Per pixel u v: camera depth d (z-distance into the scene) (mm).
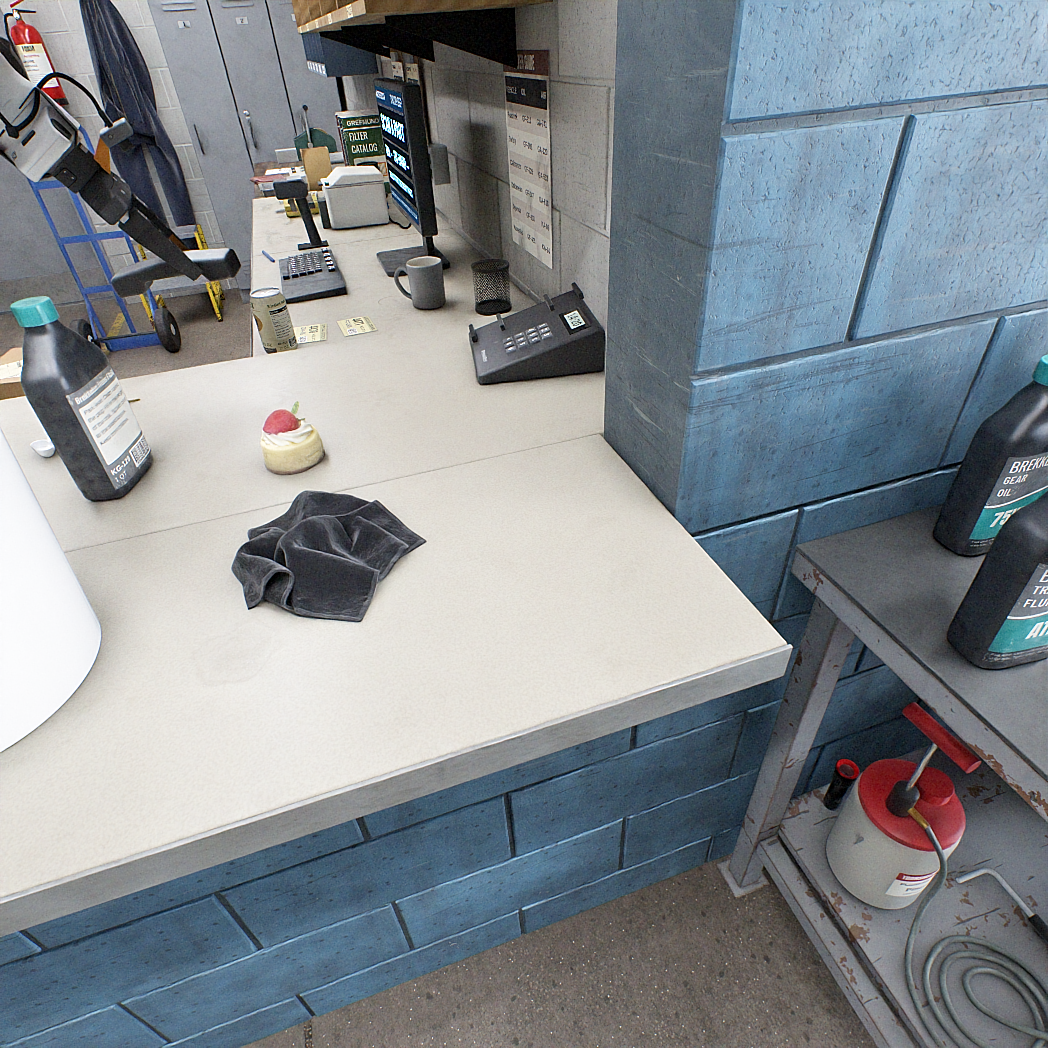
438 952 1174
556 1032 1132
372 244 1932
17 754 511
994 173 583
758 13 445
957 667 640
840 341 640
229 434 915
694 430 646
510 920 1194
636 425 753
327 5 1494
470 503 747
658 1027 1130
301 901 924
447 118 1806
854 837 977
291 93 3852
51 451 884
